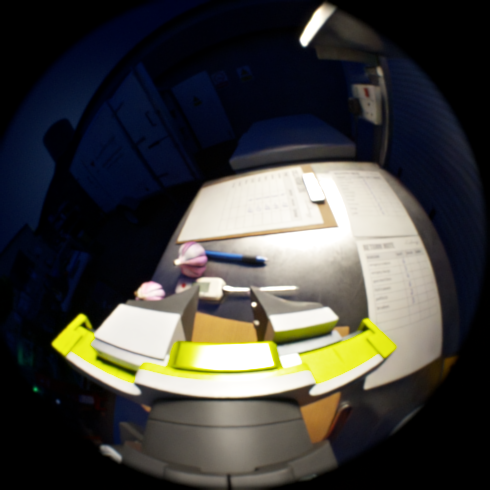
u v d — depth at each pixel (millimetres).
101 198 2235
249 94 1747
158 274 286
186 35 675
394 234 154
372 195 215
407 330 74
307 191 281
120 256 2119
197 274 226
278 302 88
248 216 293
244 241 262
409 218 150
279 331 58
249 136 728
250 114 2056
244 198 337
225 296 209
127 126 1083
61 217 2602
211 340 168
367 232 181
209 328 180
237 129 2342
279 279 197
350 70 374
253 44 928
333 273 171
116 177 1763
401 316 90
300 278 186
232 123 2257
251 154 522
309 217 239
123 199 2030
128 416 84
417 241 124
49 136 1906
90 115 2137
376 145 271
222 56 1181
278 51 968
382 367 67
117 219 3548
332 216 223
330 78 1100
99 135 1148
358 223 197
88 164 1564
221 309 198
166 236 1910
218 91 1765
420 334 56
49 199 2176
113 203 2291
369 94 147
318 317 64
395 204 180
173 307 75
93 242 2368
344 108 1439
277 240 239
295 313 69
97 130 1080
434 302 61
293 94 1574
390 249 147
